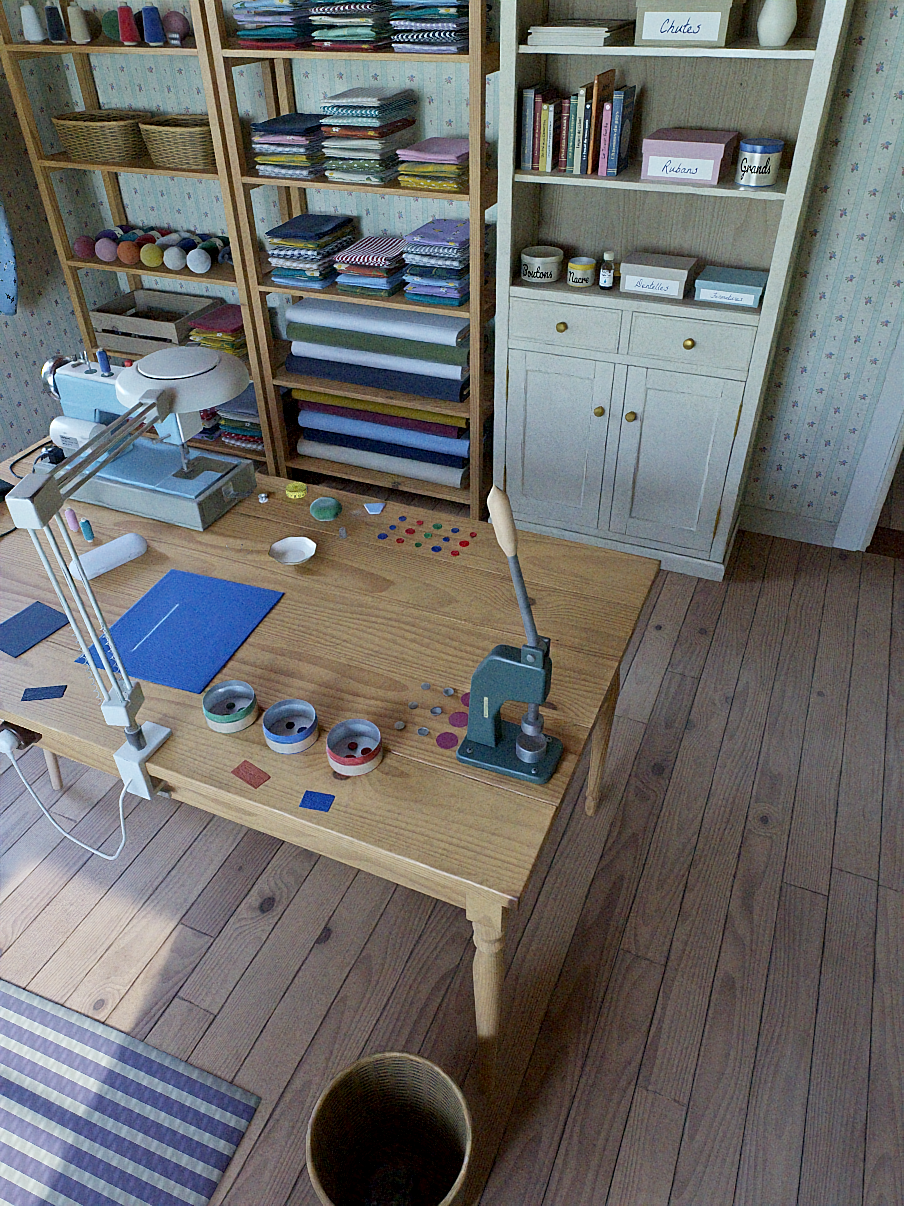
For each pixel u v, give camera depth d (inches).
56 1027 68.97
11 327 129.60
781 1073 65.41
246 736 53.40
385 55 93.73
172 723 54.42
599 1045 67.32
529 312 104.82
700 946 73.77
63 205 132.96
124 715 48.97
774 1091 64.40
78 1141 62.36
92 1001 70.90
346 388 123.18
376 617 62.61
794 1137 61.91
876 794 86.43
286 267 115.74
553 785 49.84
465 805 48.81
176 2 114.99
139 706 50.54
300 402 130.39
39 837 84.17
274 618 62.74
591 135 93.80
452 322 116.12
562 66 99.81
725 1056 66.49
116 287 146.71
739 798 86.36
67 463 43.31
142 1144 62.11
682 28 84.53
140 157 119.99
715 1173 60.21
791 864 80.11
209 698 54.86
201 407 53.49
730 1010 69.33
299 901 77.96
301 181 106.31
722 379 99.98
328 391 123.31
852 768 89.19
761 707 96.49
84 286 140.39
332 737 52.04
